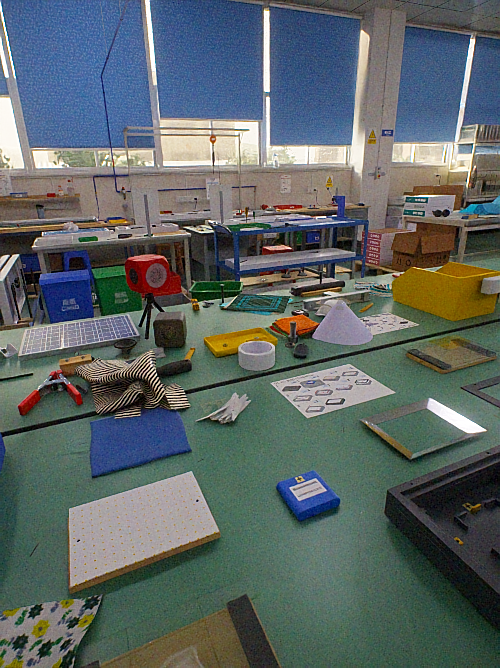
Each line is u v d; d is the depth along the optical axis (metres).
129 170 5.558
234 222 4.260
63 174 5.378
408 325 1.310
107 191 5.682
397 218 7.212
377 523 0.568
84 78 5.100
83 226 4.938
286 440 0.755
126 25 5.094
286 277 4.492
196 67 5.570
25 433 0.803
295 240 4.981
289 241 6.356
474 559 0.459
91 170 5.583
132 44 5.186
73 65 5.011
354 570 0.502
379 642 0.423
